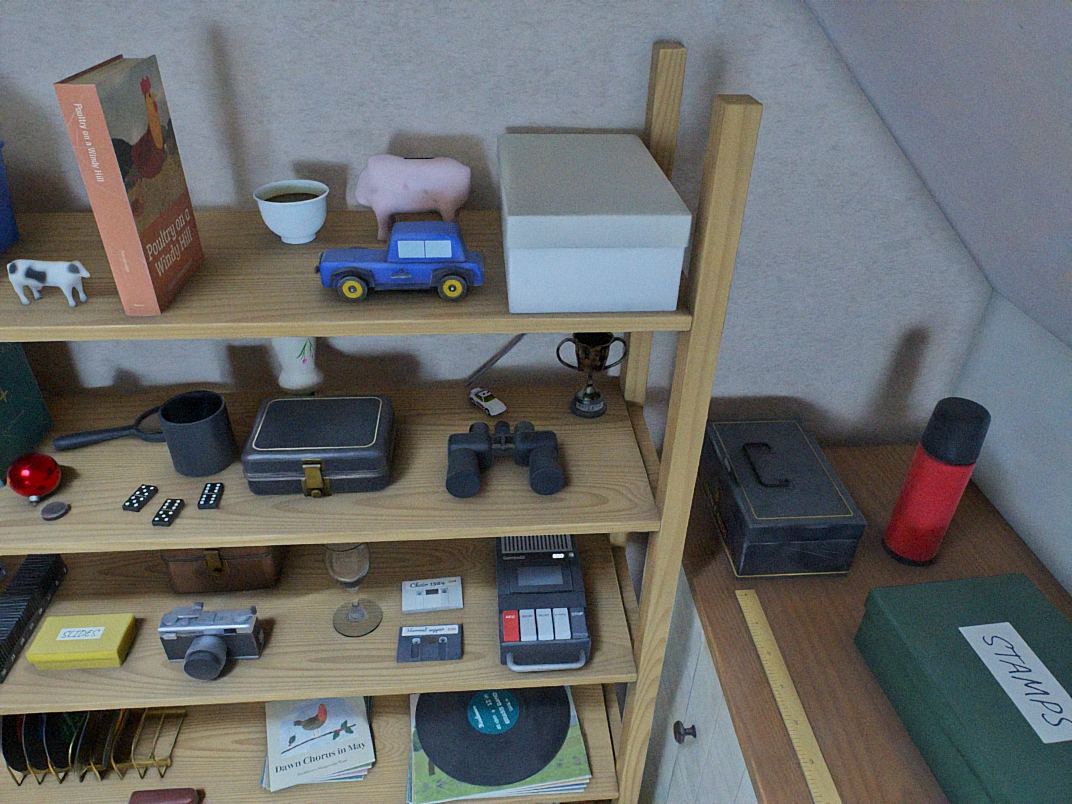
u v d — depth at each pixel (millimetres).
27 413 1071
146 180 767
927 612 936
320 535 958
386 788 1357
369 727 1454
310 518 978
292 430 1018
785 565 1092
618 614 1265
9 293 829
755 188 1125
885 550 1157
